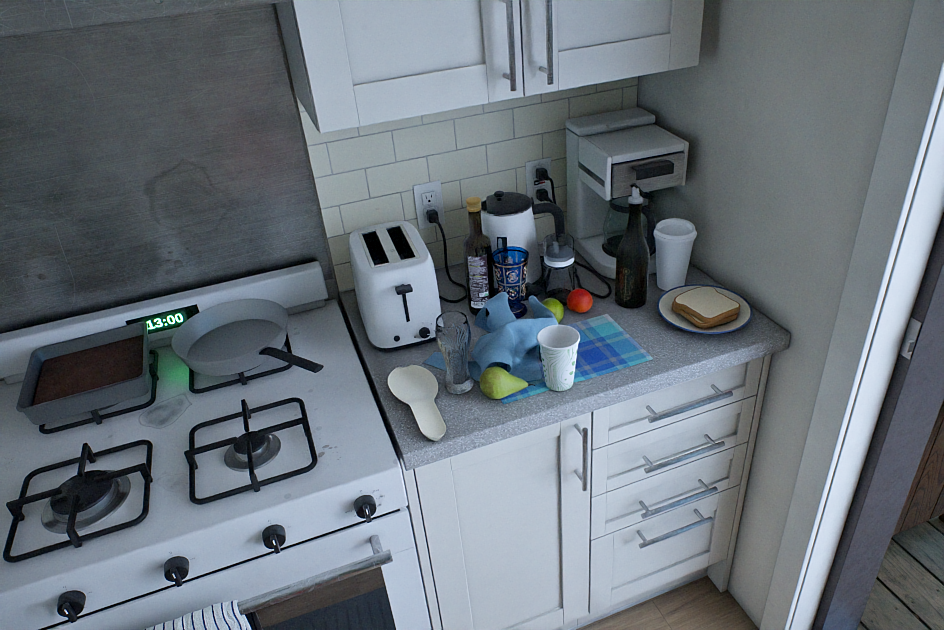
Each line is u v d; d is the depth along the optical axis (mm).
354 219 1609
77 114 1308
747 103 1355
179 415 1336
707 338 1405
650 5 1274
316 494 1134
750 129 1366
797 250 1327
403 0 1117
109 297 1499
